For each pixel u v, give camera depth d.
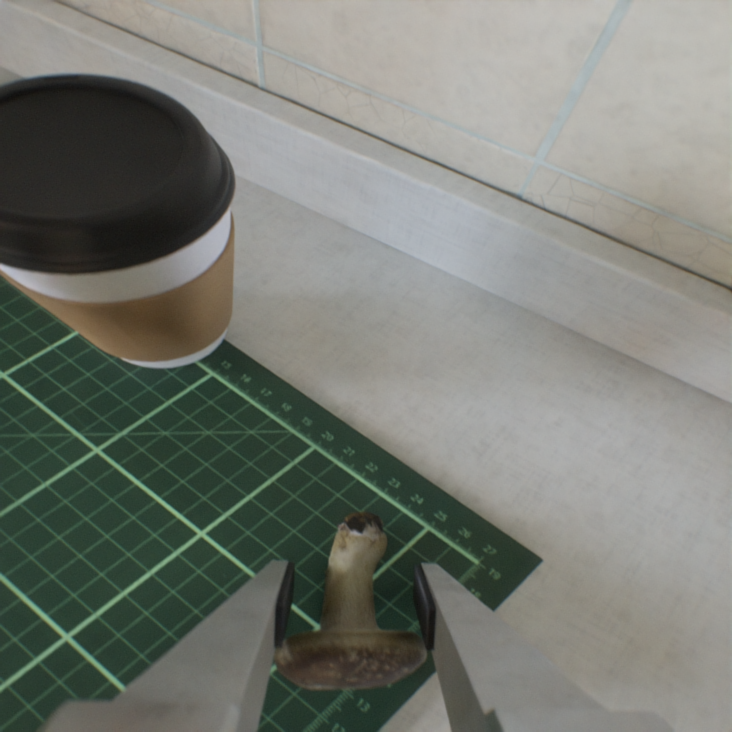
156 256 0.139
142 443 0.212
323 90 0.224
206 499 0.204
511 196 0.222
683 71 0.154
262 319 0.243
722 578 0.205
